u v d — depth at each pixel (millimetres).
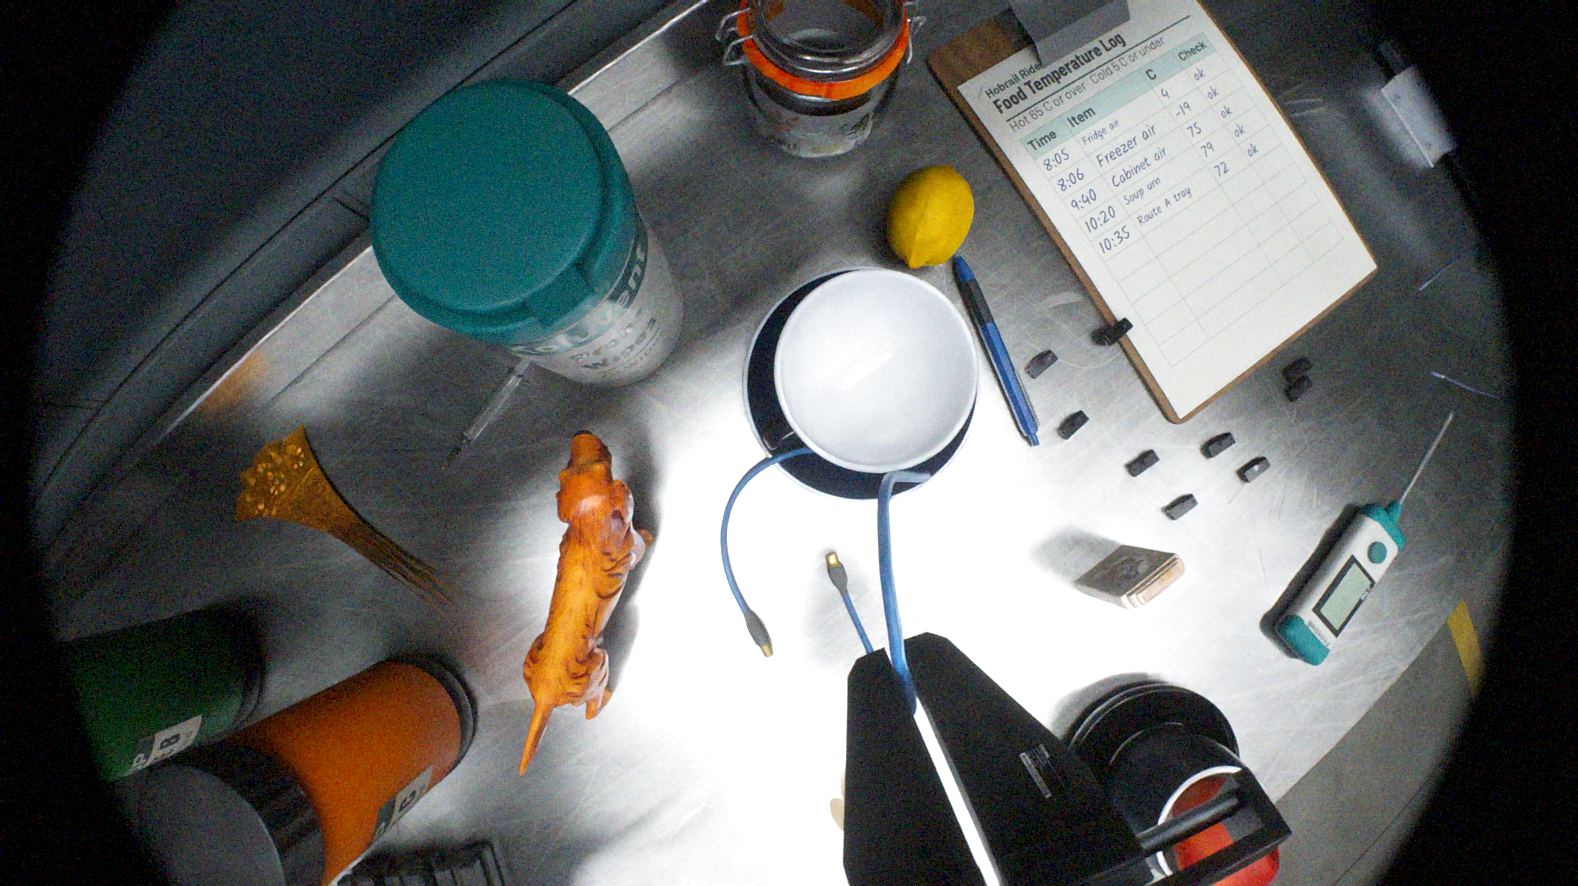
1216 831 313
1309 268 436
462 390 440
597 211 244
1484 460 435
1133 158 439
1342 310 440
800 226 443
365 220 383
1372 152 444
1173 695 419
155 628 372
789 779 430
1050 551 435
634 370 402
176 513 438
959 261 434
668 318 388
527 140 242
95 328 289
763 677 433
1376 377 438
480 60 337
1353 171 444
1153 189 438
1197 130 440
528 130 242
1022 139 440
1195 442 437
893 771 184
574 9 349
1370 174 444
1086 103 440
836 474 425
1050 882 148
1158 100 440
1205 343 434
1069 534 435
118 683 313
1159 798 348
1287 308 435
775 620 434
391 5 271
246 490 435
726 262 442
